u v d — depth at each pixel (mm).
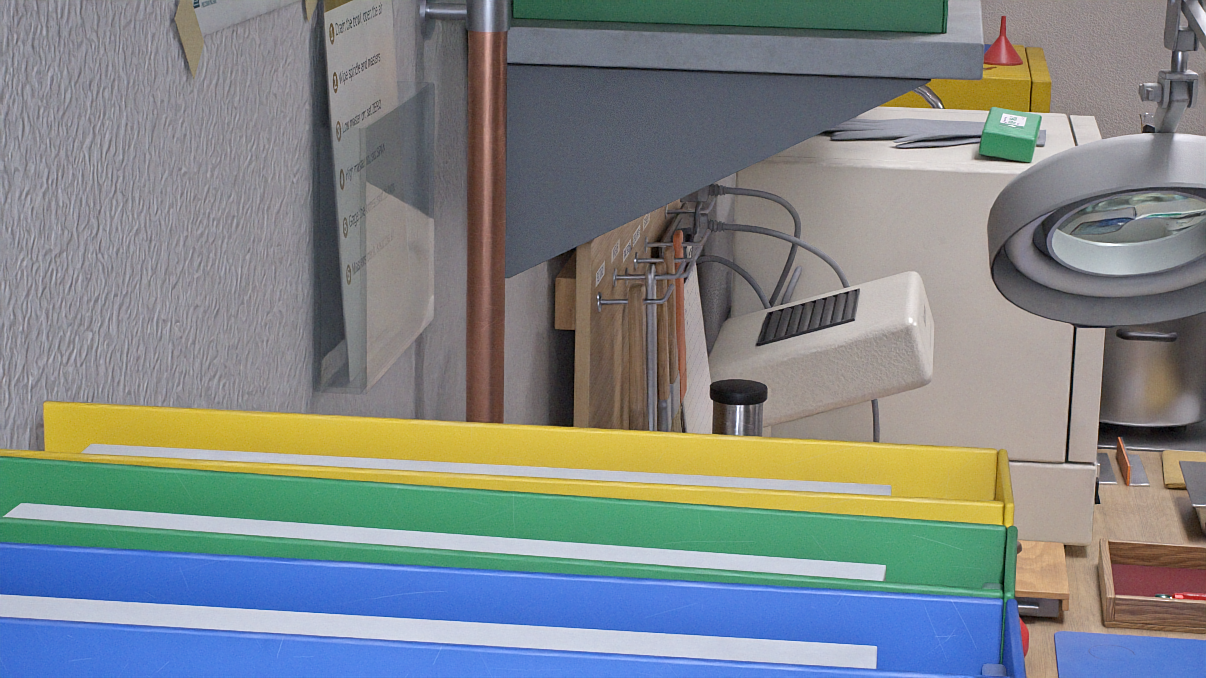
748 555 601
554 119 1594
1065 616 2680
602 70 1583
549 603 565
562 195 1605
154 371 941
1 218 779
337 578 569
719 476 664
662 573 570
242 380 1063
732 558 599
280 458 672
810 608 558
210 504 637
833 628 558
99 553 574
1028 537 2869
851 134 2950
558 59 1506
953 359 2832
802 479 676
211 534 587
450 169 1493
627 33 1497
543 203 1607
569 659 516
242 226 1051
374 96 1246
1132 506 3066
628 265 2122
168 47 938
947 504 624
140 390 925
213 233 1009
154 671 528
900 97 5215
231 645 524
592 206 1604
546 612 565
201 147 986
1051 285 2045
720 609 560
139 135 909
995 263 2010
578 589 563
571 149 1597
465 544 605
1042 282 2040
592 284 1903
